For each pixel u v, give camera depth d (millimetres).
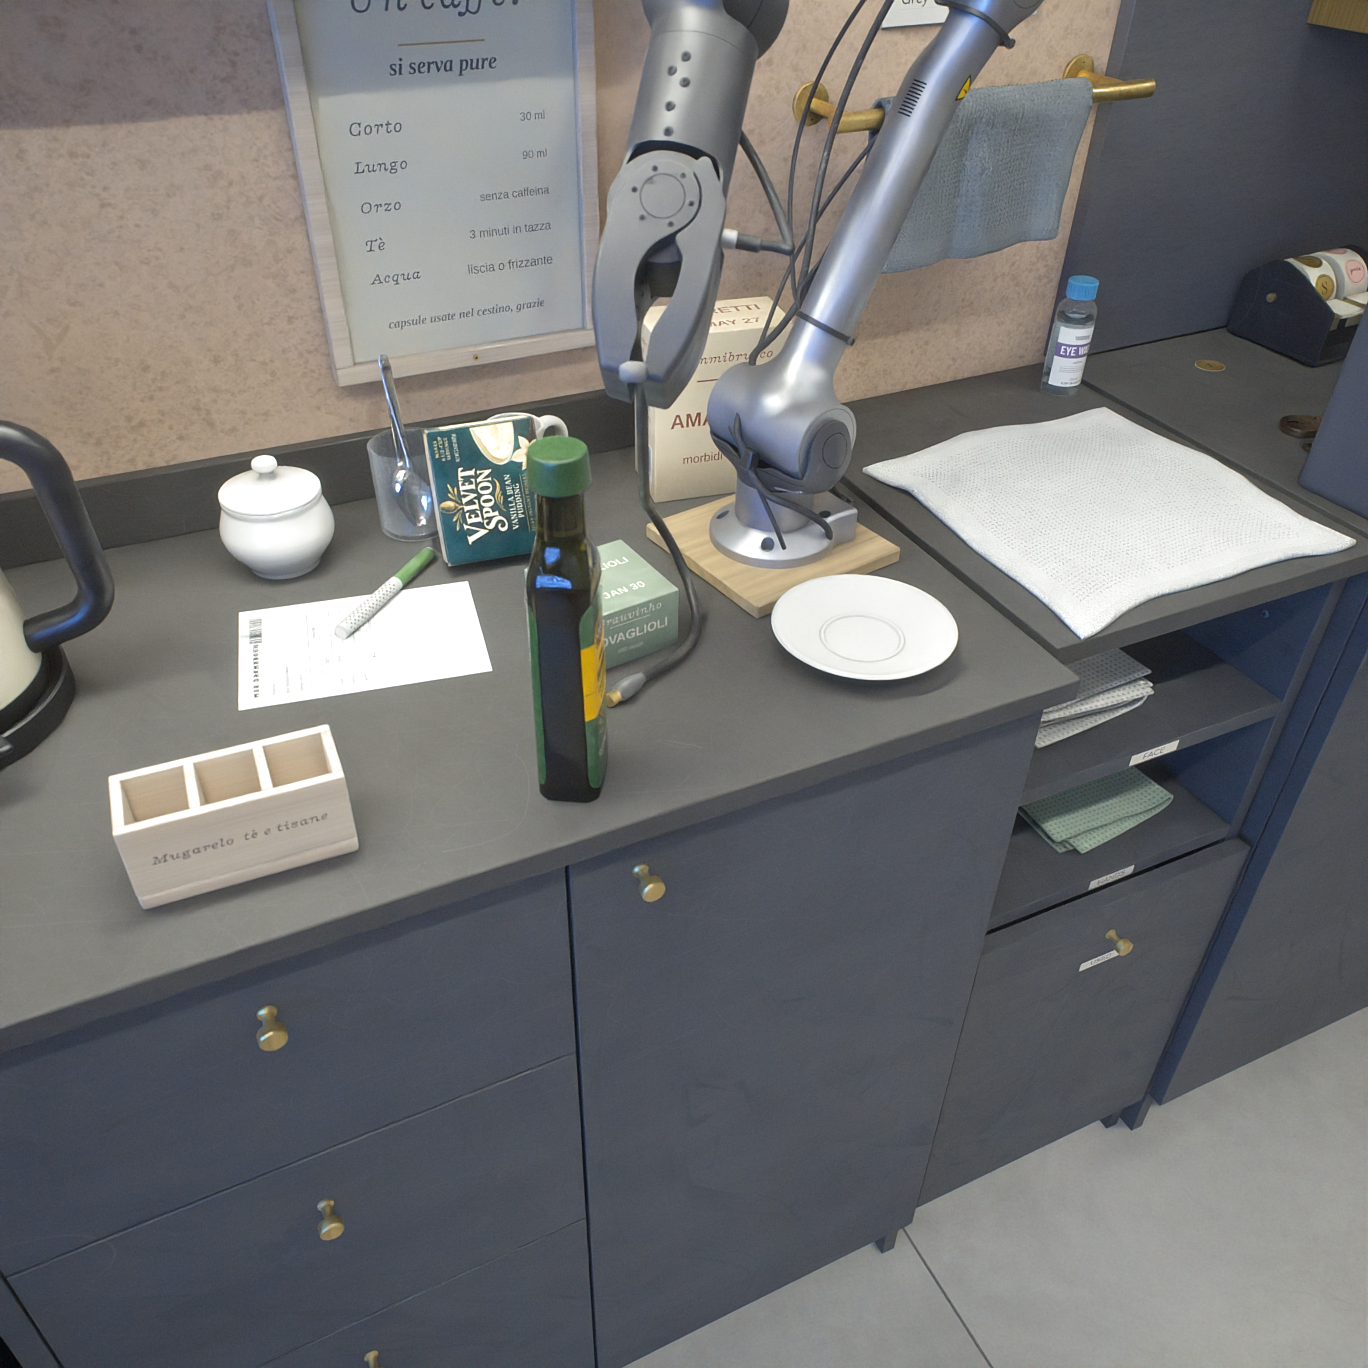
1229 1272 1434
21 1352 810
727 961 917
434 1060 829
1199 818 1246
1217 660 1190
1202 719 1115
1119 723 1108
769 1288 1302
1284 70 1252
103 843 727
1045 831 1212
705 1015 946
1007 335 1317
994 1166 1432
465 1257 992
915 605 920
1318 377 1315
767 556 958
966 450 1151
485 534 964
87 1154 733
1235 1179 1528
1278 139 1302
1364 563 1022
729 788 773
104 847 724
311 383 1010
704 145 682
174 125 864
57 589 949
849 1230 1309
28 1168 718
